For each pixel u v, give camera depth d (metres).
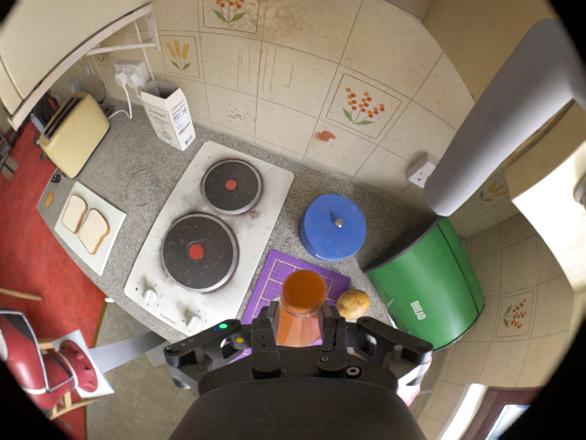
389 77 0.307
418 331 0.377
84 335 0.781
